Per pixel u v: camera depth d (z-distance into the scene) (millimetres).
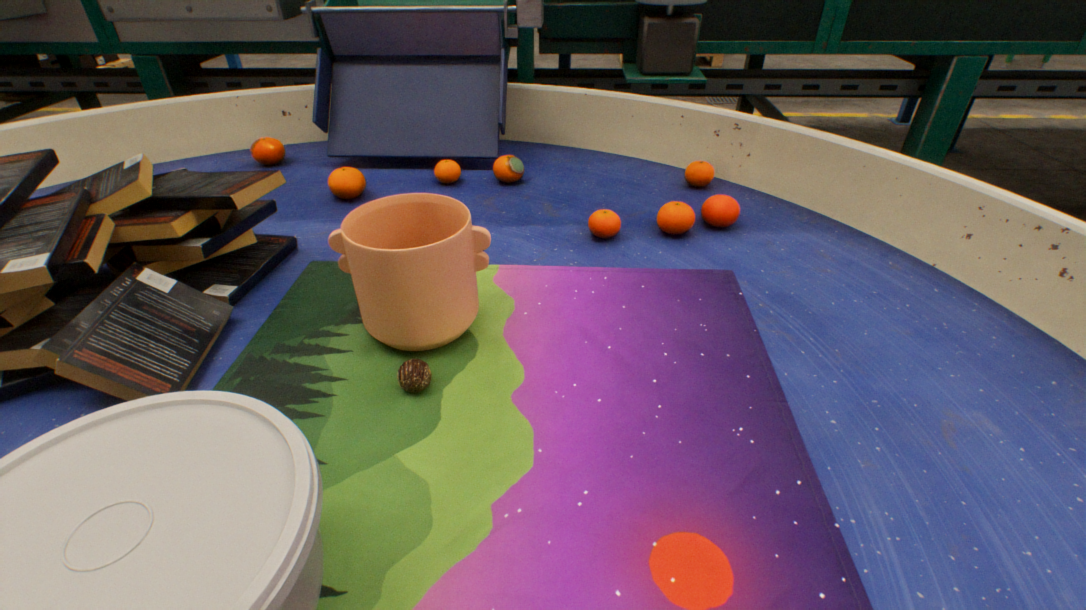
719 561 457
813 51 1333
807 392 618
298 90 1298
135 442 387
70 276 617
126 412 406
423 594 437
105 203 704
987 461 537
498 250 890
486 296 781
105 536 328
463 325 675
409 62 1181
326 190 1097
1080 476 521
